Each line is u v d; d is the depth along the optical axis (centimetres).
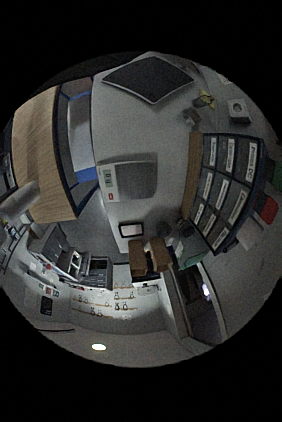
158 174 28.1
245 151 7.8
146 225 40.1
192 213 32.1
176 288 95.7
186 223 43.7
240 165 9.4
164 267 41.0
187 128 19.2
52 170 20.8
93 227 150.9
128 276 204.4
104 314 104.9
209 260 33.6
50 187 23.9
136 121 17.8
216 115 13.0
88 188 111.5
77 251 192.5
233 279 14.7
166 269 39.8
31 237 83.9
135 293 162.8
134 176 25.3
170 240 50.1
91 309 109.2
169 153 24.4
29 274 42.3
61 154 76.4
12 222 8.1
